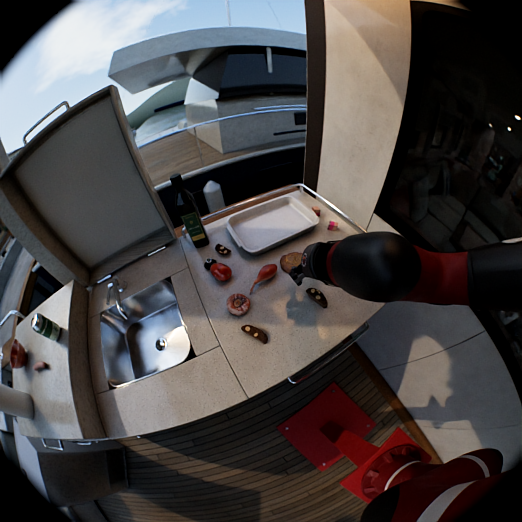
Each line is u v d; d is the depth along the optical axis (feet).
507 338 0.869
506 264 0.275
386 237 0.593
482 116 2.647
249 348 1.436
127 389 1.147
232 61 4.778
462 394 1.242
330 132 2.093
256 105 6.989
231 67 4.985
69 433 0.473
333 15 0.660
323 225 2.282
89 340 1.412
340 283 0.796
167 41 2.800
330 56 1.222
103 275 1.900
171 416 1.048
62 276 1.803
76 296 1.519
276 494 1.758
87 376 1.091
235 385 1.245
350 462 2.125
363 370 3.530
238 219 2.360
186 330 1.551
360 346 3.866
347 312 1.566
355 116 1.612
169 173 7.270
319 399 3.228
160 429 0.956
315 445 2.541
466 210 5.476
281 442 2.687
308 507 1.395
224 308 1.674
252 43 4.135
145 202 1.879
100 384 1.122
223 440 2.729
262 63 5.286
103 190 1.446
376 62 0.896
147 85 7.349
